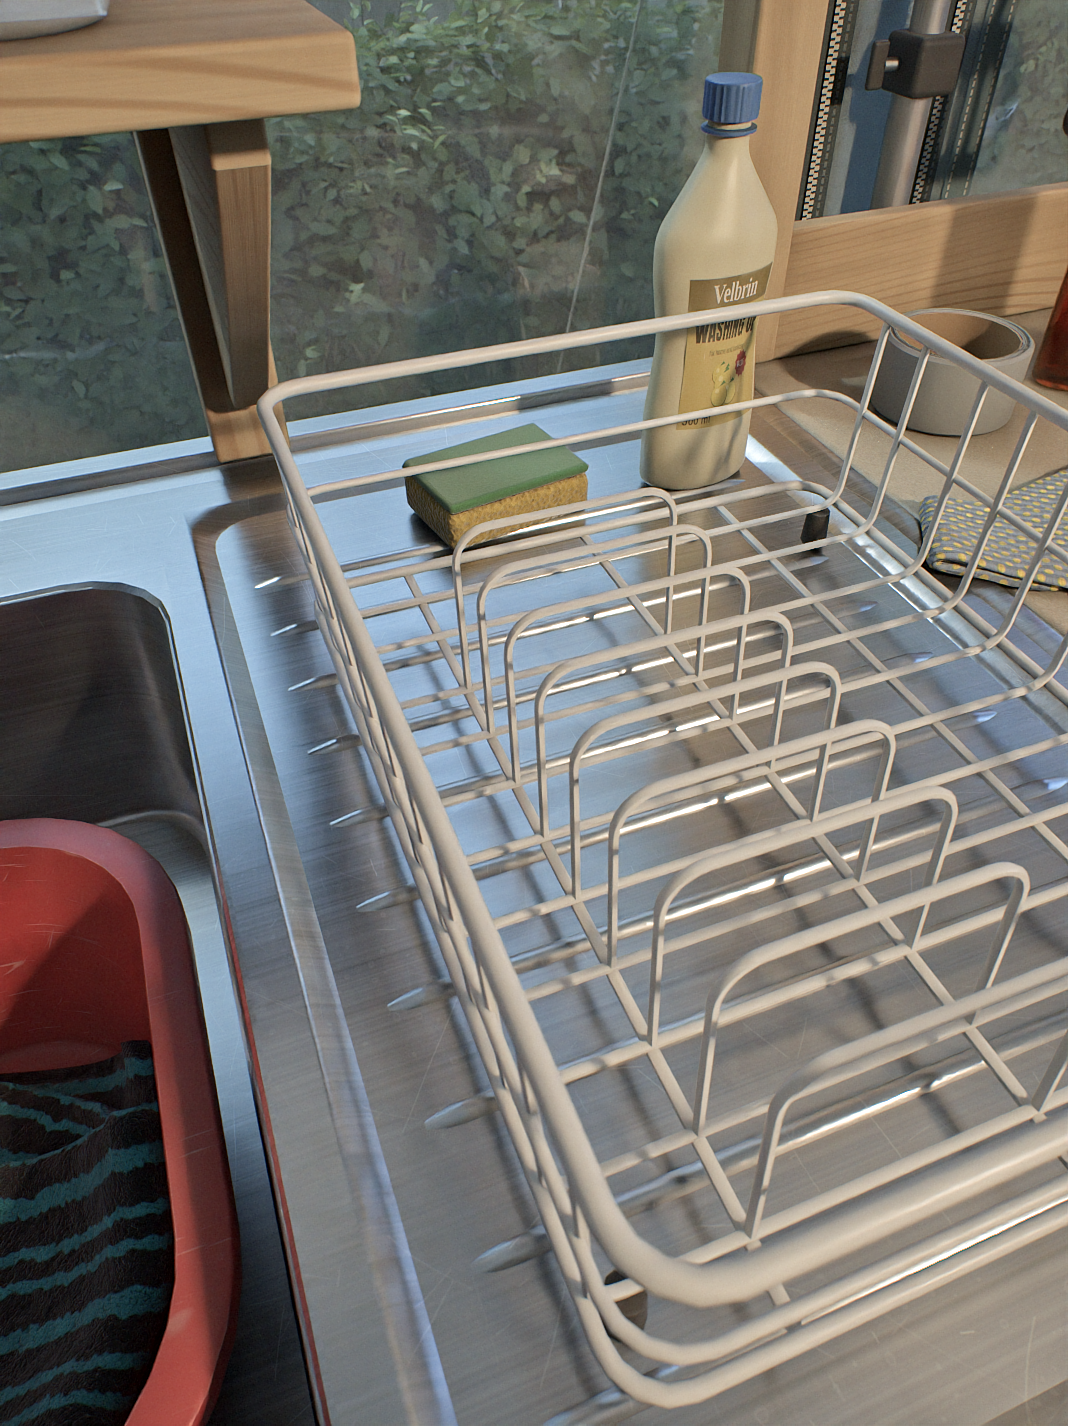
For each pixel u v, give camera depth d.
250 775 0.421
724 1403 0.262
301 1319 0.274
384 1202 0.298
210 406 0.570
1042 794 0.417
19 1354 0.371
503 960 0.213
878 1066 0.330
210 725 0.444
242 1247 0.437
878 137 0.728
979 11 0.700
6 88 0.267
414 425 0.646
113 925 0.449
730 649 0.489
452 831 0.241
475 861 0.364
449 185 2.699
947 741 0.411
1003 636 0.447
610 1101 0.322
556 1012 0.345
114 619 0.538
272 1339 0.411
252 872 0.384
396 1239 0.290
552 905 0.348
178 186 0.495
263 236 0.377
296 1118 0.312
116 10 0.319
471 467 0.557
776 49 0.558
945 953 0.361
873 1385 0.264
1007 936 0.286
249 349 0.479
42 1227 0.406
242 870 0.384
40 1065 0.497
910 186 0.715
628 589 0.356
